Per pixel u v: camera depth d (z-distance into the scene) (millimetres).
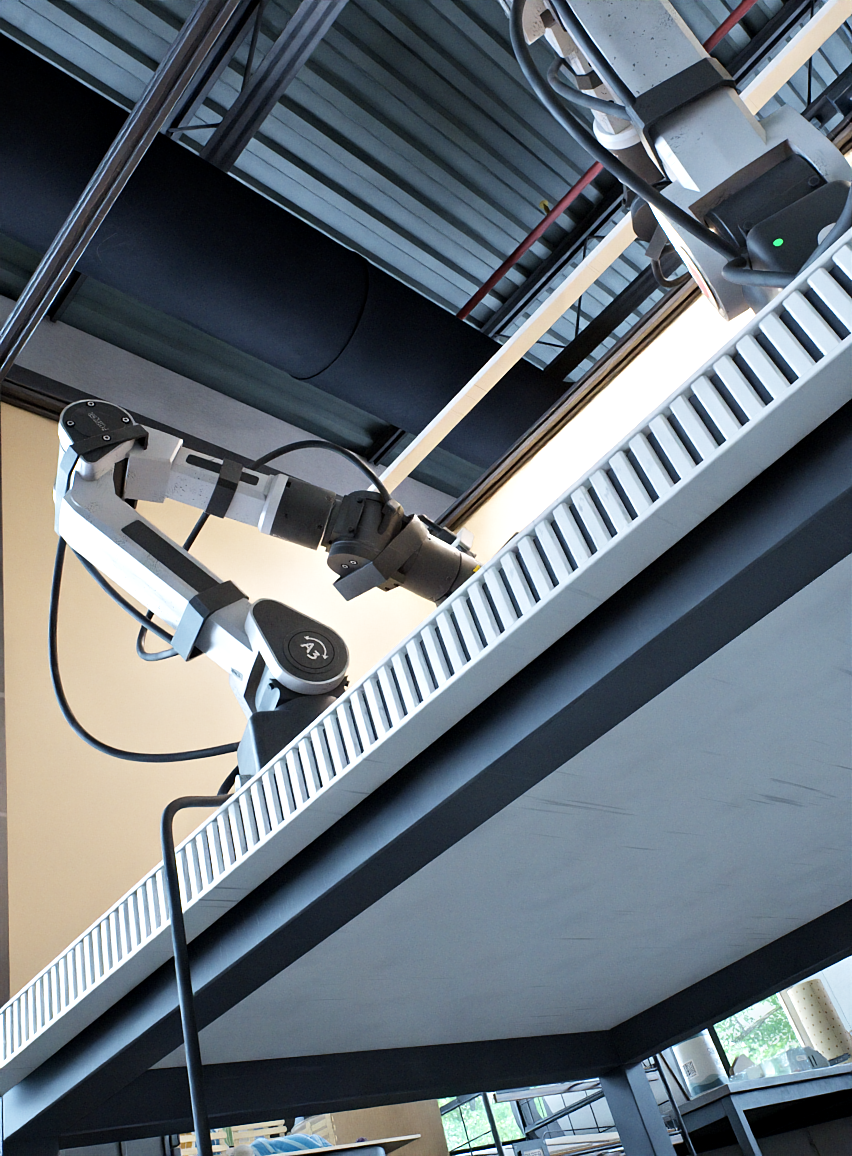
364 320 3012
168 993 670
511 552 485
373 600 1748
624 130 810
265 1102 952
